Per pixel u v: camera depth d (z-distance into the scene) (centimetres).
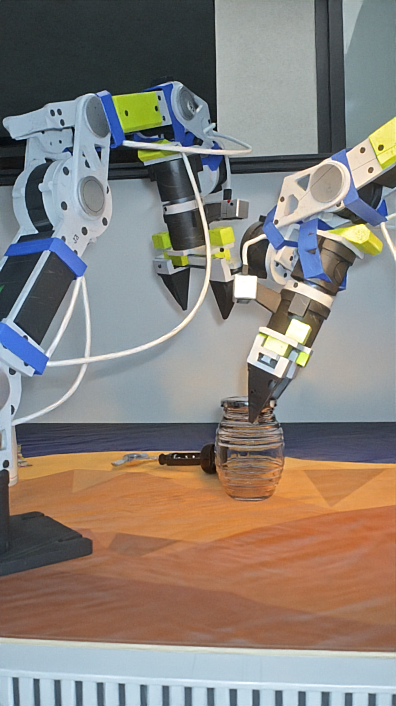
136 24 244.8
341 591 42.6
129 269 137.7
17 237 60.1
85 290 59.3
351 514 61.8
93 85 302.9
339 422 132.7
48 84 300.3
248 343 135.1
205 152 66.4
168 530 57.7
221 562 48.9
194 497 70.1
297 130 149.9
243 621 38.3
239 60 151.0
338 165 61.9
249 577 45.6
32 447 106.7
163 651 35.4
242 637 36.2
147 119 68.3
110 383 138.8
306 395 133.9
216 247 77.7
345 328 132.6
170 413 137.4
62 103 57.3
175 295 90.5
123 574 46.7
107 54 270.3
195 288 136.1
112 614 39.6
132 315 137.8
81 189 58.2
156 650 35.4
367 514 61.7
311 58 149.1
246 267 69.5
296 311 65.0
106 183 61.8
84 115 58.8
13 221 140.4
